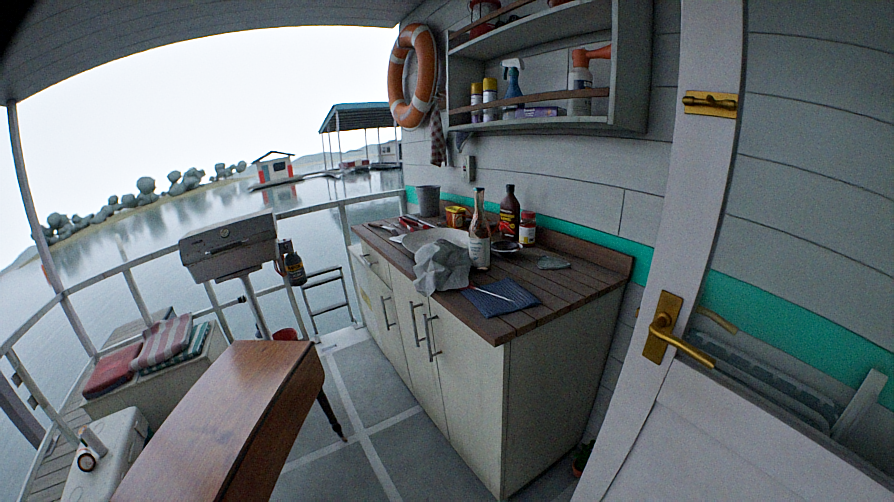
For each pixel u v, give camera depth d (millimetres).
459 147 1172
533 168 995
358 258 1590
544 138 909
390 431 1347
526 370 694
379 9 1114
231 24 786
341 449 1226
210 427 619
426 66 1126
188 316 1268
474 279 786
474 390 799
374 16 1188
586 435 1220
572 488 1107
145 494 380
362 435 1312
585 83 635
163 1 373
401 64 1371
